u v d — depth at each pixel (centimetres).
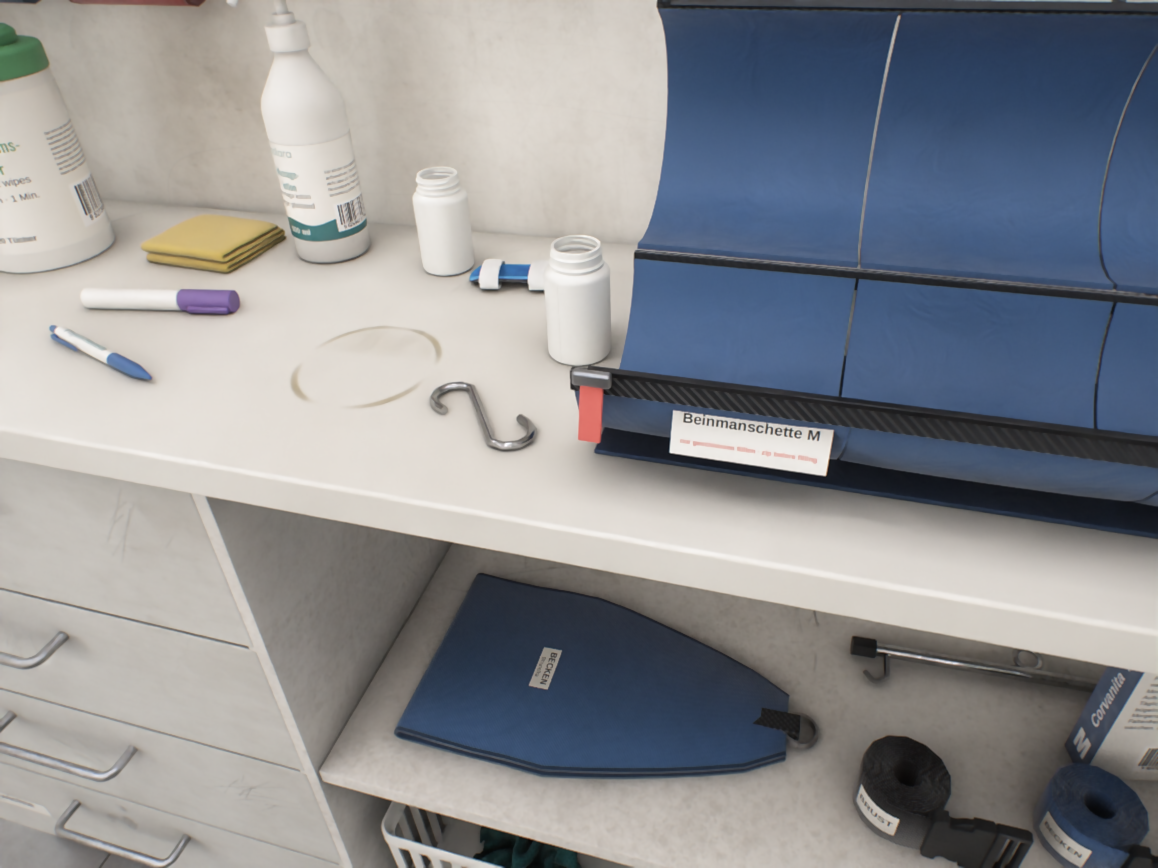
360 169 81.7
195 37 78.5
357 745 78.7
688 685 81.6
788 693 82.0
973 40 50.7
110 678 76.7
